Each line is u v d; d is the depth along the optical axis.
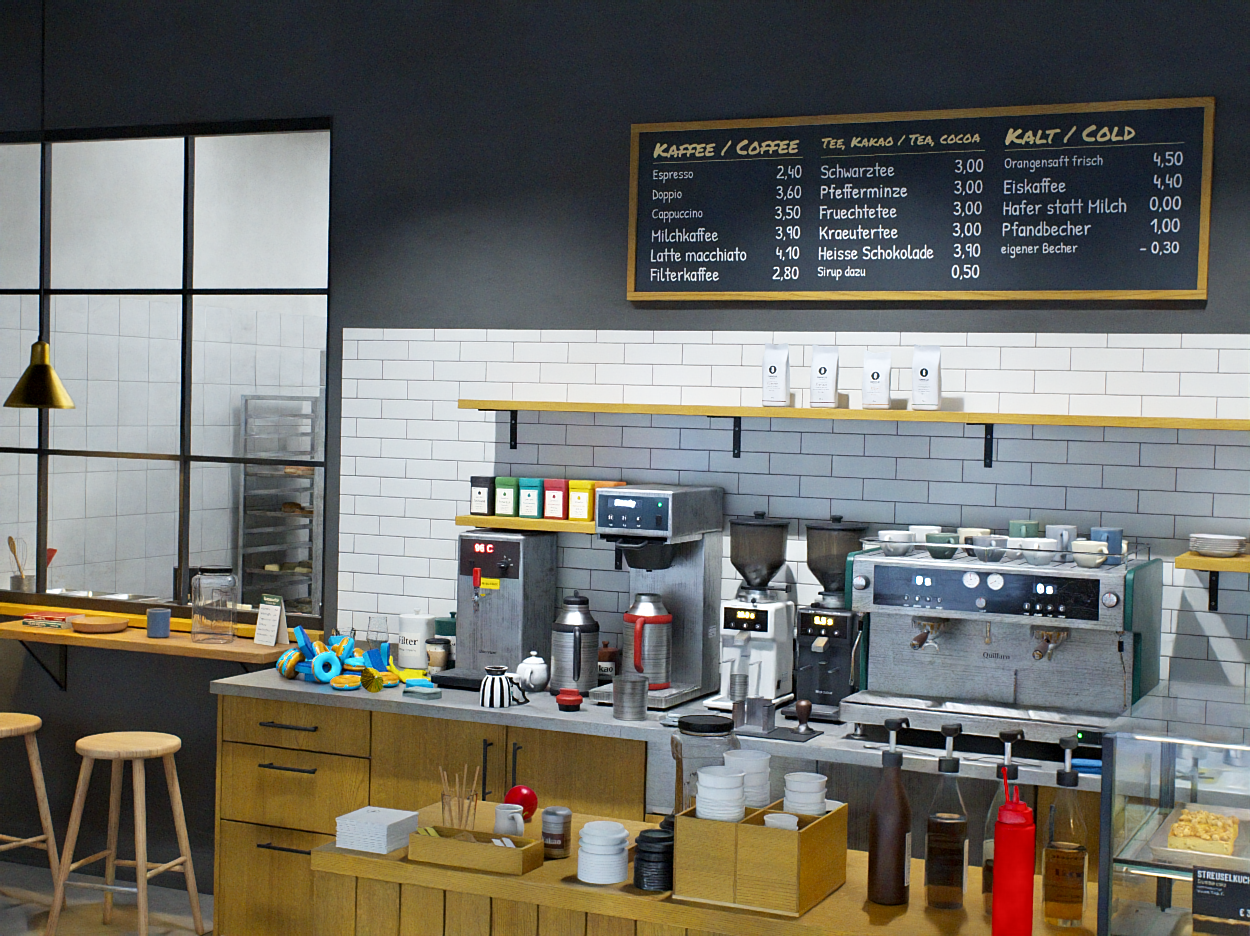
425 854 3.519
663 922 3.277
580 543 5.856
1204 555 4.900
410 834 3.532
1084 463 5.179
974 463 5.311
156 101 6.536
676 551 5.402
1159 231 5.064
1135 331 5.119
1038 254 5.205
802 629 5.272
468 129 6.004
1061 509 5.209
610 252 5.797
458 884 3.454
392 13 6.116
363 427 6.193
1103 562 4.832
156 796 6.608
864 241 5.420
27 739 6.221
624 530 5.318
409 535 6.126
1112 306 5.144
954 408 5.332
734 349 5.618
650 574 5.565
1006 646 4.924
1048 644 4.724
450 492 6.055
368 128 6.166
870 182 5.409
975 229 5.280
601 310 5.815
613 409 5.519
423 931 3.503
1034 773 4.565
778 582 5.574
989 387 5.288
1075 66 5.173
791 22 5.525
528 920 3.406
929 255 5.339
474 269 6.006
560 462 5.880
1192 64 5.040
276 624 6.236
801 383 5.529
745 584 5.620
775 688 5.349
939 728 4.792
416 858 3.528
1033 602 4.720
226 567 6.300
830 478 5.497
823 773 4.841
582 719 5.118
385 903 3.538
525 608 5.672
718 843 3.266
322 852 3.583
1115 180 5.111
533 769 5.208
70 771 6.772
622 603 5.798
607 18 5.783
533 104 5.900
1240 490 5.004
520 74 5.918
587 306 5.835
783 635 5.395
